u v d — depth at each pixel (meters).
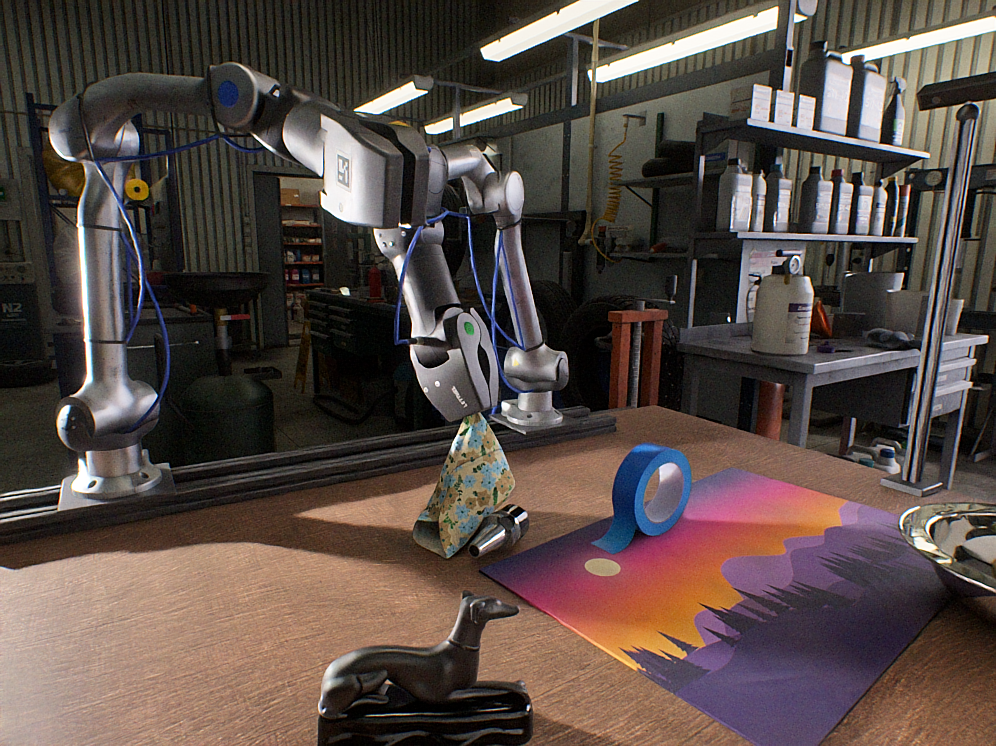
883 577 0.693
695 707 0.497
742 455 1.114
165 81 0.699
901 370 2.196
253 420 2.551
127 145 0.767
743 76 2.401
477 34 8.424
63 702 0.498
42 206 4.058
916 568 0.714
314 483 0.946
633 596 0.651
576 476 1.004
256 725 0.476
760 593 0.659
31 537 0.771
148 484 0.843
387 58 7.807
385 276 4.859
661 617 0.614
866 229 2.342
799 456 1.111
